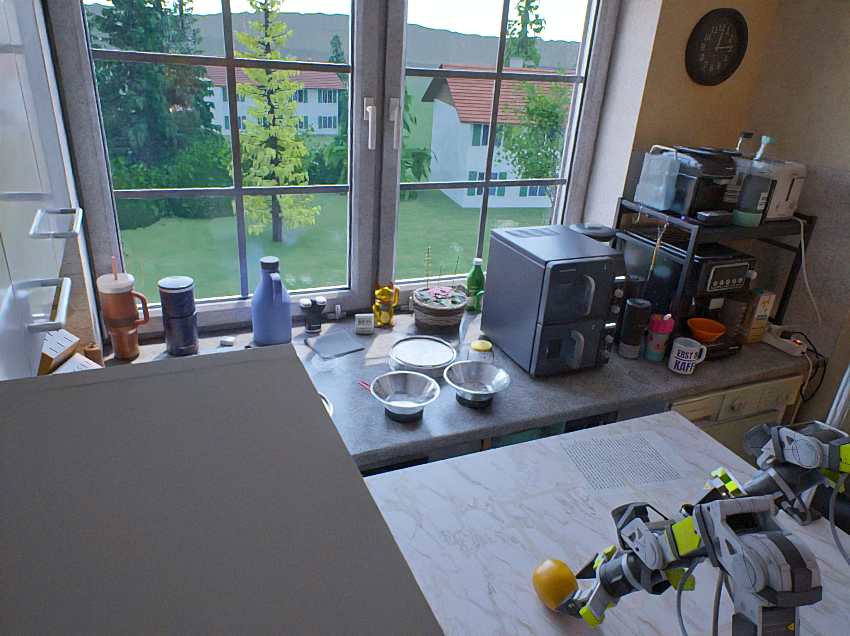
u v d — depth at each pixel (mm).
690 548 841
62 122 1646
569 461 1490
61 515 139
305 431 173
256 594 123
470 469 1437
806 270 2259
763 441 1094
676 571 948
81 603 119
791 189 2124
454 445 1683
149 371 197
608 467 1480
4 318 663
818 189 2189
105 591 122
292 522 141
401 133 2079
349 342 2072
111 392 185
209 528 138
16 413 173
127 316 1812
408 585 127
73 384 188
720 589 783
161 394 186
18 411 174
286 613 120
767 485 1061
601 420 2161
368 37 1901
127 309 1805
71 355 1648
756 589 721
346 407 1721
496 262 2042
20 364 710
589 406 1817
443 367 1896
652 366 2070
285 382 196
